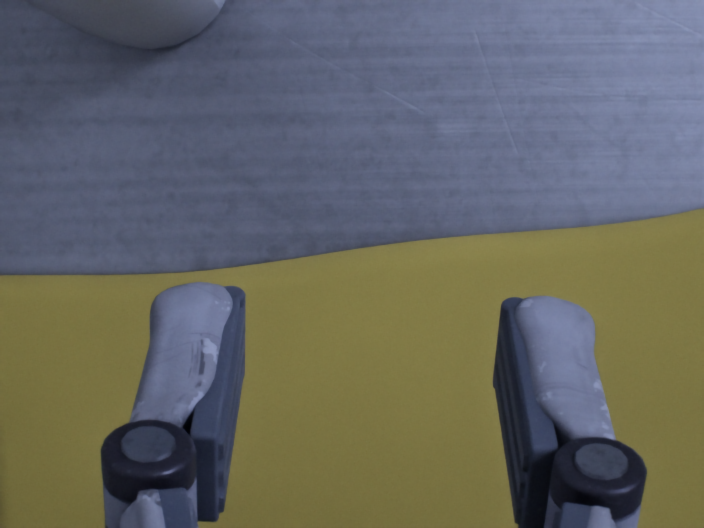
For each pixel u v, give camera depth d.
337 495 0.465
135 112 0.459
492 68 0.459
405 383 0.462
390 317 0.461
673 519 0.466
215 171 0.460
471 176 0.461
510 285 0.461
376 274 0.460
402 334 0.461
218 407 0.214
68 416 0.462
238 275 0.460
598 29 0.459
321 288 0.460
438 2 0.458
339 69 0.459
